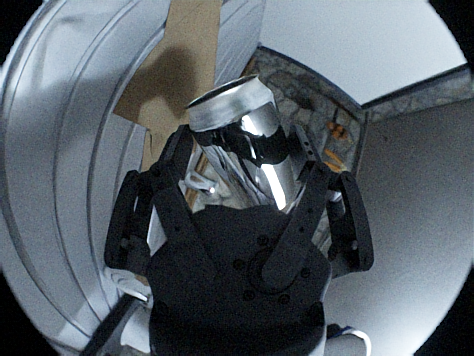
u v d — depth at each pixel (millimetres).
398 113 641
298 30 329
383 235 590
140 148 184
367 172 1034
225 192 1312
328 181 66
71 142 63
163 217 52
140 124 157
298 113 1273
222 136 80
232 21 202
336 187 69
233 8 163
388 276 351
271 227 56
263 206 62
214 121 76
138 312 209
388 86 275
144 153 198
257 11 256
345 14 147
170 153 82
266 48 515
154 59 116
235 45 307
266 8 274
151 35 93
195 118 83
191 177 473
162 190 66
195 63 201
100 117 90
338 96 1127
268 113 79
